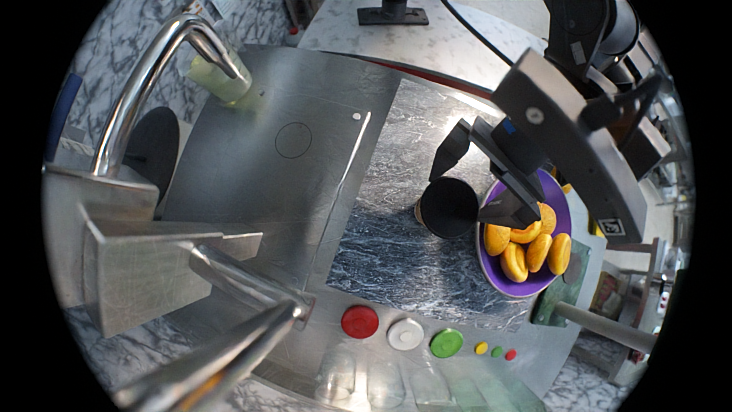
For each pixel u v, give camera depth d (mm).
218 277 122
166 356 212
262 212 360
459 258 361
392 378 336
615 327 168
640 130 58
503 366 335
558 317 334
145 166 419
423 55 427
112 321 52
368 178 376
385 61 432
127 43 316
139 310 75
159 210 470
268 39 1085
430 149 382
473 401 324
